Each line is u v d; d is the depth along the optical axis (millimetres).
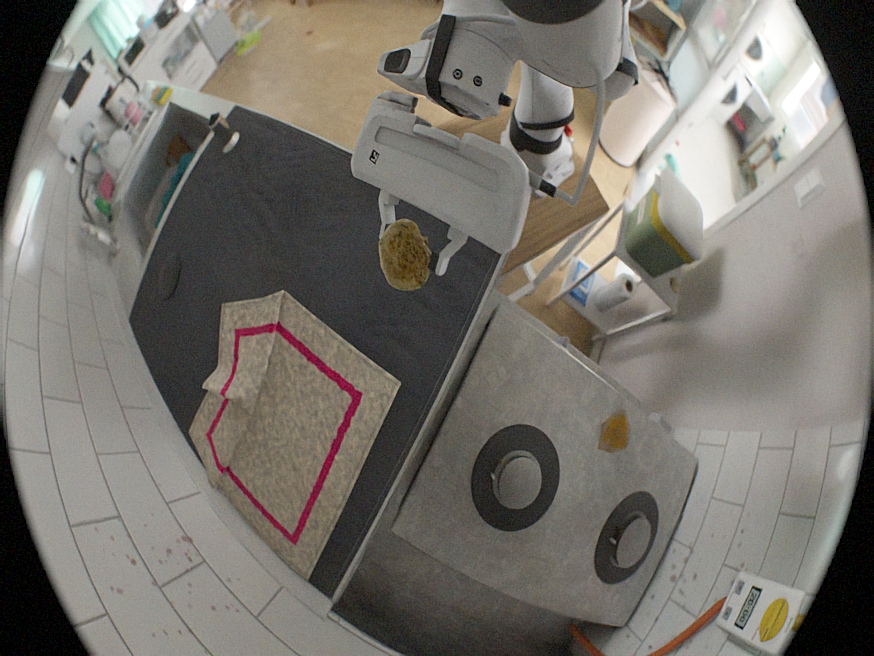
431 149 243
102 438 168
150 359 391
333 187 447
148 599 93
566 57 151
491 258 424
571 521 384
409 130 244
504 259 427
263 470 361
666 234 539
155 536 169
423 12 1763
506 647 397
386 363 396
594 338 1243
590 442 408
